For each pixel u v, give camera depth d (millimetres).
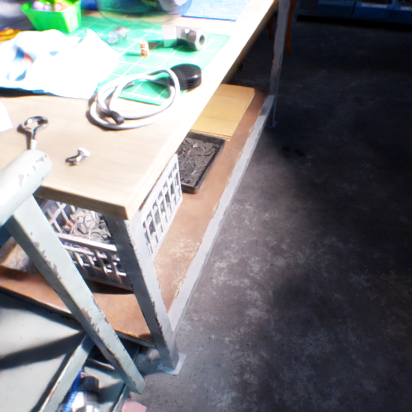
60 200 463
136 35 752
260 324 1143
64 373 553
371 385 1010
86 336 593
